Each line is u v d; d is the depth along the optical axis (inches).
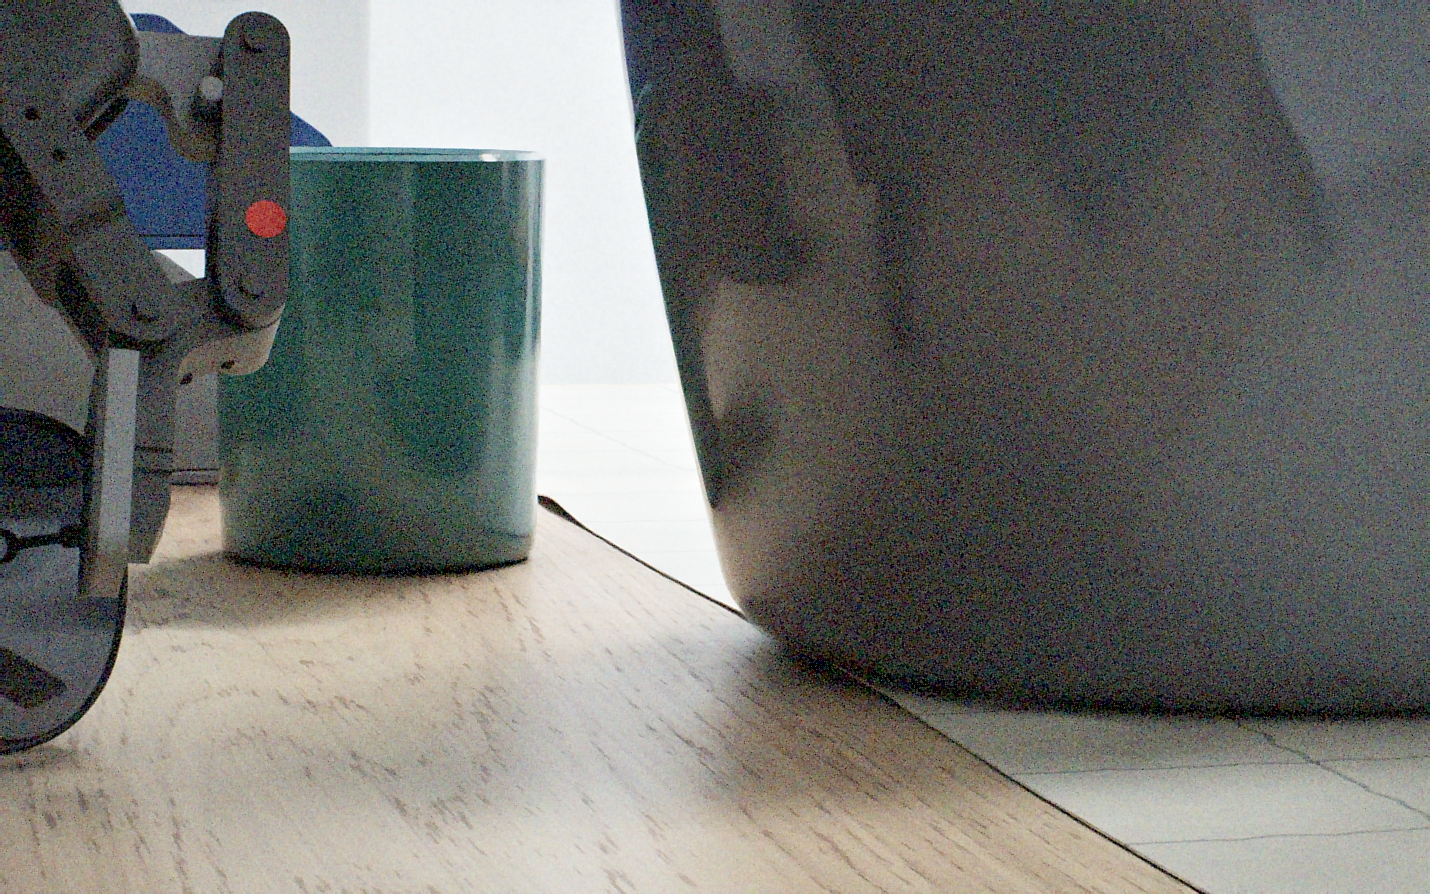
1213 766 24.95
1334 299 25.32
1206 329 25.45
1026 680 26.82
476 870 21.60
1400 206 25.17
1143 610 26.18
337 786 24.03
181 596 32.34
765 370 27.54
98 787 23.84
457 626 30.90
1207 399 25.59
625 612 31.83
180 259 59.97
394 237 33.43
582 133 128.71
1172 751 25.49
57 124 24.87
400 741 25.66
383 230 33.41
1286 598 26.00
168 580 33.32
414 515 33.77
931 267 26.08
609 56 128.68
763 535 28.24
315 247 33.47
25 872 21.30
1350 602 26.03
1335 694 26.37
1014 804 23.77
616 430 47.08
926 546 26.79
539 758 25.12
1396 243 25.24
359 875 21.41
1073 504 26.09
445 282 33.63
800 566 27.88
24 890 20.84
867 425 26.82
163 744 25.38
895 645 27.33
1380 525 25.85
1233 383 25.53
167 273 40.46
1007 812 23.51
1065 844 22.56
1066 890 21.29
